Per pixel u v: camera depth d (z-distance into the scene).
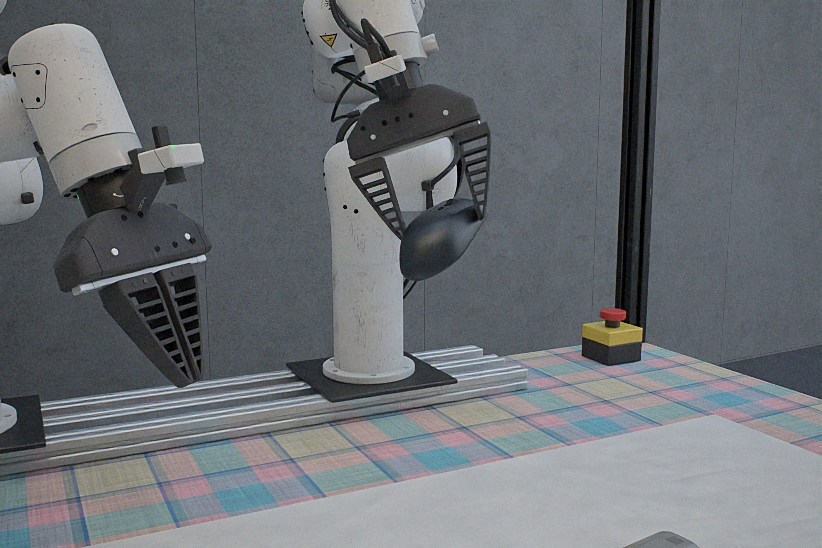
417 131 0.858
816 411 1.053
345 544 0.712
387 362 1.073
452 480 0.845
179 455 0.912
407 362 1.119
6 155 0.694
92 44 0.667
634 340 1.279
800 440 0.953
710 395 1.120
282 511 0.775
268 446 0.939
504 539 0.721
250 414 0.967
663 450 0.923
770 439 0.954
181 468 0.876
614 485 0.832
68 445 0.877
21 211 0.905
